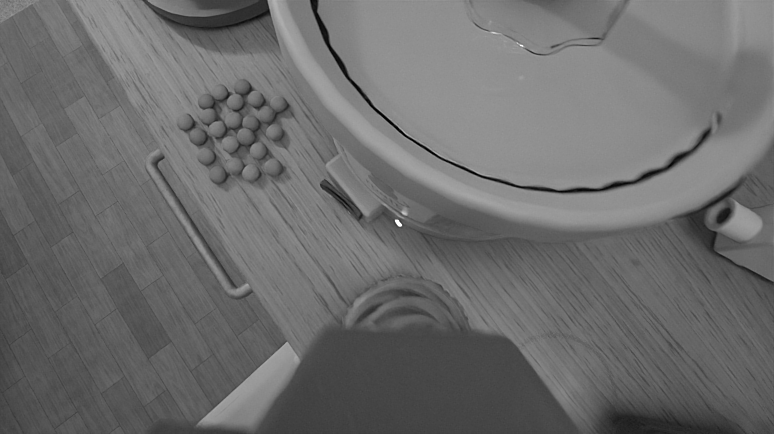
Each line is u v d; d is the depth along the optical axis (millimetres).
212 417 880
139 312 928
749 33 129
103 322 915
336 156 198
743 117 117
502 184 111
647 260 222
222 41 230
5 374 870
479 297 210
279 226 209
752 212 199
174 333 925
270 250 206
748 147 108
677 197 102
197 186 210
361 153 106
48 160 987
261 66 228
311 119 224
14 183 967
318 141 221
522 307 210
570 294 214
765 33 125
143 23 228
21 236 940
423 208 140
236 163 209
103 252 950
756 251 198
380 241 212
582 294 215
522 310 210
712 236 229
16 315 900
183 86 222
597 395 203
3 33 1053
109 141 1012
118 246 957
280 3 104
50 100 1022
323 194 215
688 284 221
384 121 110
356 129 99
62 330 903
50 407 864
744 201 236
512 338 206
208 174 212
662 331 214
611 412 202
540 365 204
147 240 966
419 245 213
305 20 111
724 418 206
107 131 1017
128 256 953
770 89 116
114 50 223
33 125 1003
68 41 1063
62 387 876
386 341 52
